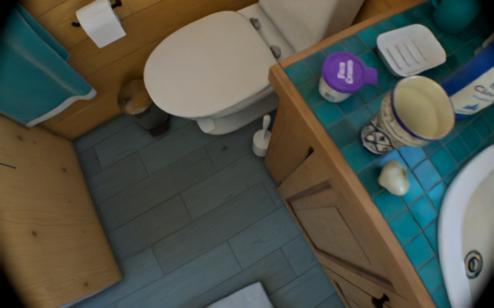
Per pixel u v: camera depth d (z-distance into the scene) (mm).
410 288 310
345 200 422
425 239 324
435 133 266
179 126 1255
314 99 384
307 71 398
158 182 1176
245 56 832
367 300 597
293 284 1046
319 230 722
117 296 1030
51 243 750
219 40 851
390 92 265
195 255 1083
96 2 649
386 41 404
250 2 1077
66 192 979
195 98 791
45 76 738
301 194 713
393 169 313
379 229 328
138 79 1058
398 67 393
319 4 623
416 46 405
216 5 995
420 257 316
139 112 1025
